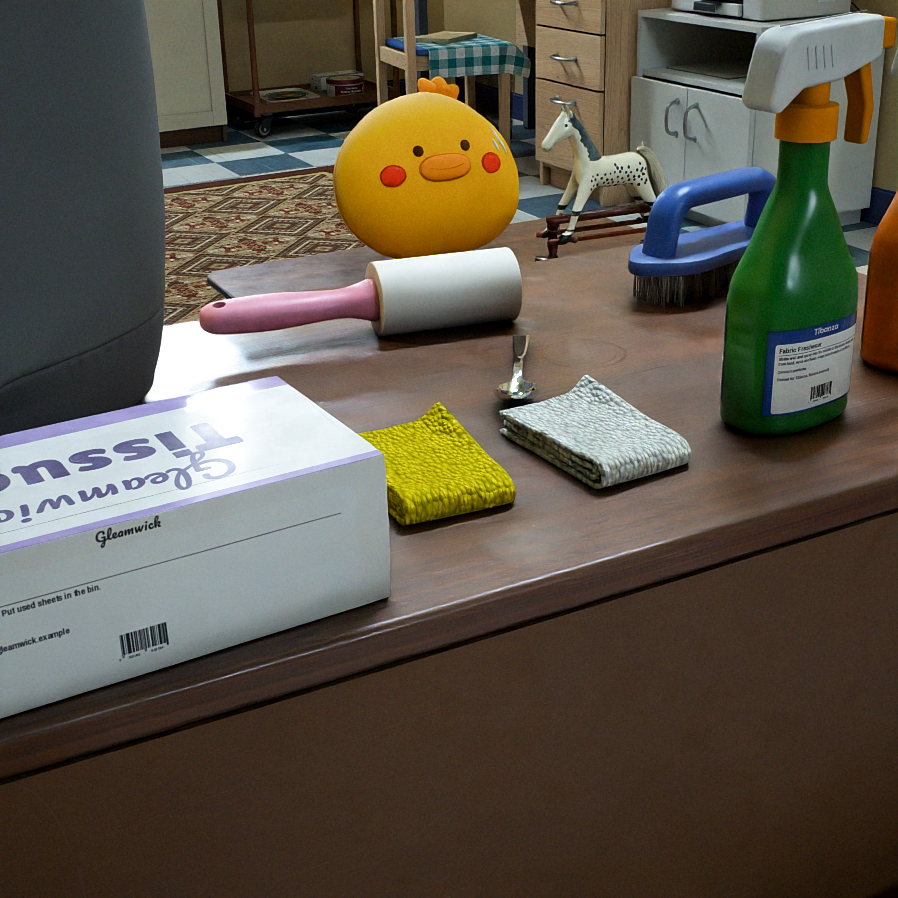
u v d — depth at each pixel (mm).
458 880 652
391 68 6260
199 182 4849
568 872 688
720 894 756
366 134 2421
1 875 529
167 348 915
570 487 697
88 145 649
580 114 4326
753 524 660
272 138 5614
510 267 920
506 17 5788
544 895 685
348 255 2675
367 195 2419
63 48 621
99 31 639
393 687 589
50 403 698
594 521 661
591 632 634
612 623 638
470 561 626
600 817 684
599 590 627
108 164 662
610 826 690
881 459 719
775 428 744
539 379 842
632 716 668
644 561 634
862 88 715
